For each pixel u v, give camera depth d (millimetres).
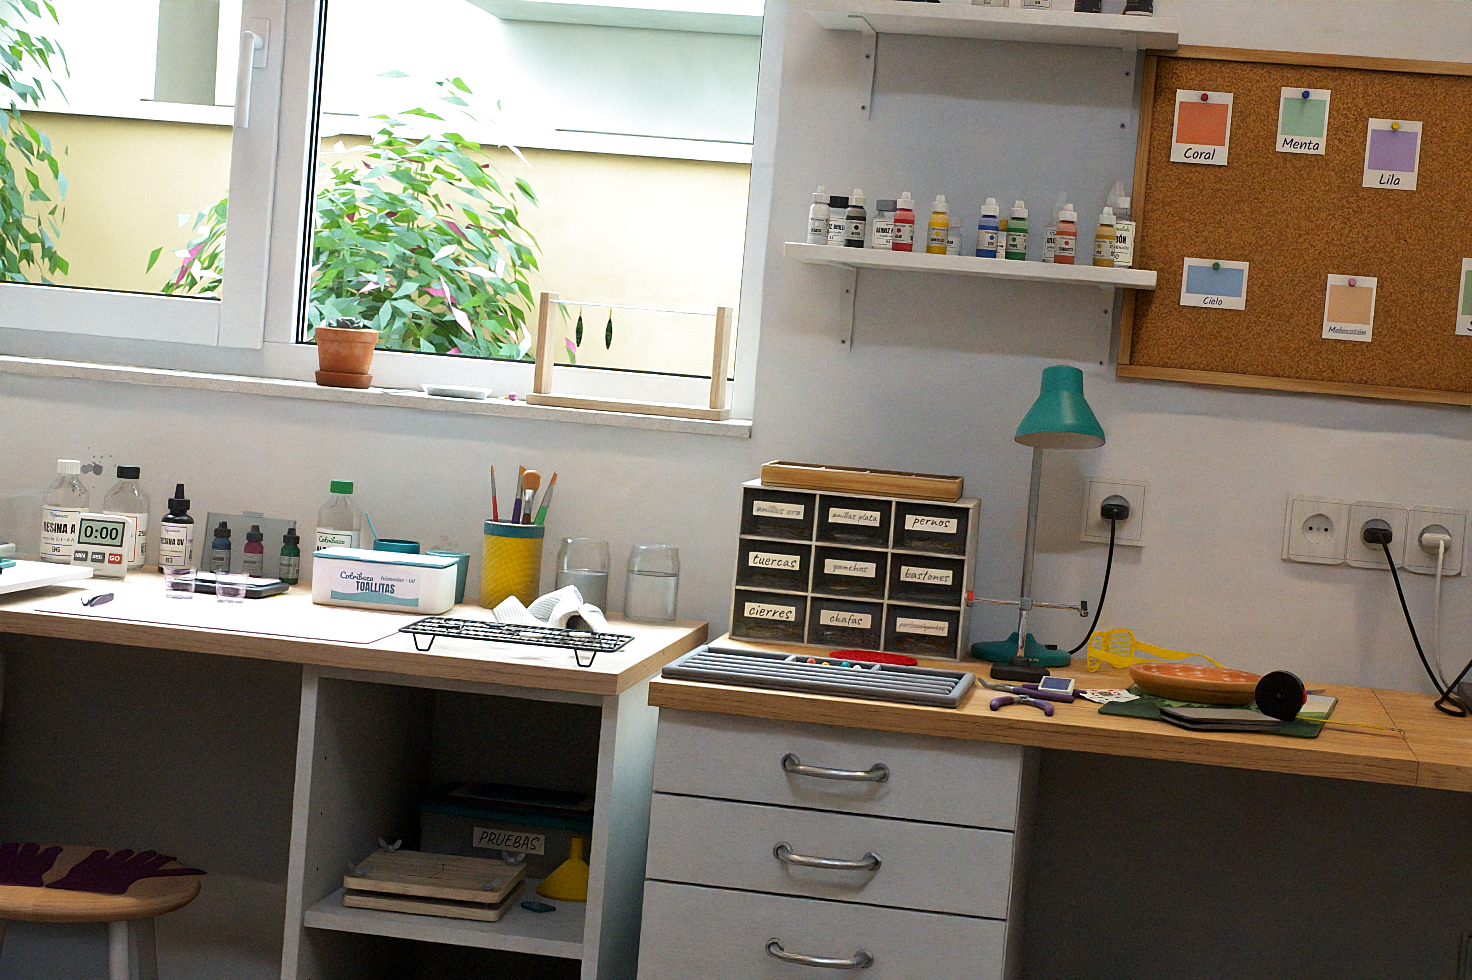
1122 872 3425
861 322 3444
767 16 3584
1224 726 2812
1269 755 2748
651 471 3497
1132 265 3369
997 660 3269
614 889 3000
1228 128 3345
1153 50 3352
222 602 3216
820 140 3441
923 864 2837
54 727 3644
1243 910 3404
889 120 3426
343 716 3086
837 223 3360
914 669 3050
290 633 2977
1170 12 3364
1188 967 3418
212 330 3708
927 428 3437
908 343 3436
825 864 2806
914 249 3429
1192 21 3360
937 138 3417
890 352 3440
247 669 3492
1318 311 3340
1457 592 3343
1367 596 3361
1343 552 3354
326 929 3097
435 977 3505
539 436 3518
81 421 3616
